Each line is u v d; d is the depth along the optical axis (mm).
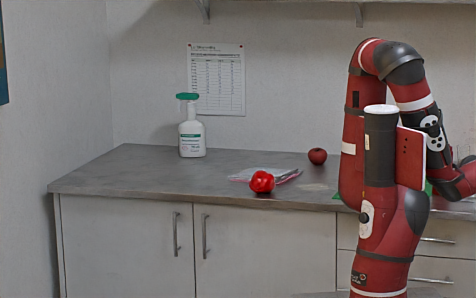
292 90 3844
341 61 3764
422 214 2677
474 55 3629
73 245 3597
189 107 3812
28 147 3468
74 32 3725
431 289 2942
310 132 3868
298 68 3815
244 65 3863
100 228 3550
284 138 3902
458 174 2762
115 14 3955
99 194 3470
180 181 3528
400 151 2617
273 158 3813
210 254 3462
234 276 3459
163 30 3919
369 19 3695
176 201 3444
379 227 2663
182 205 3442
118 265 3569
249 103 3903
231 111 3926
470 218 3145
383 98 2825
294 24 3775
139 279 3561
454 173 2749
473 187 2760
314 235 3342
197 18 3870
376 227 2665
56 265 3714
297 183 3482
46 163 3594
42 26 3503
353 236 3306
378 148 2617
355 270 2718
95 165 3754
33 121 3488
